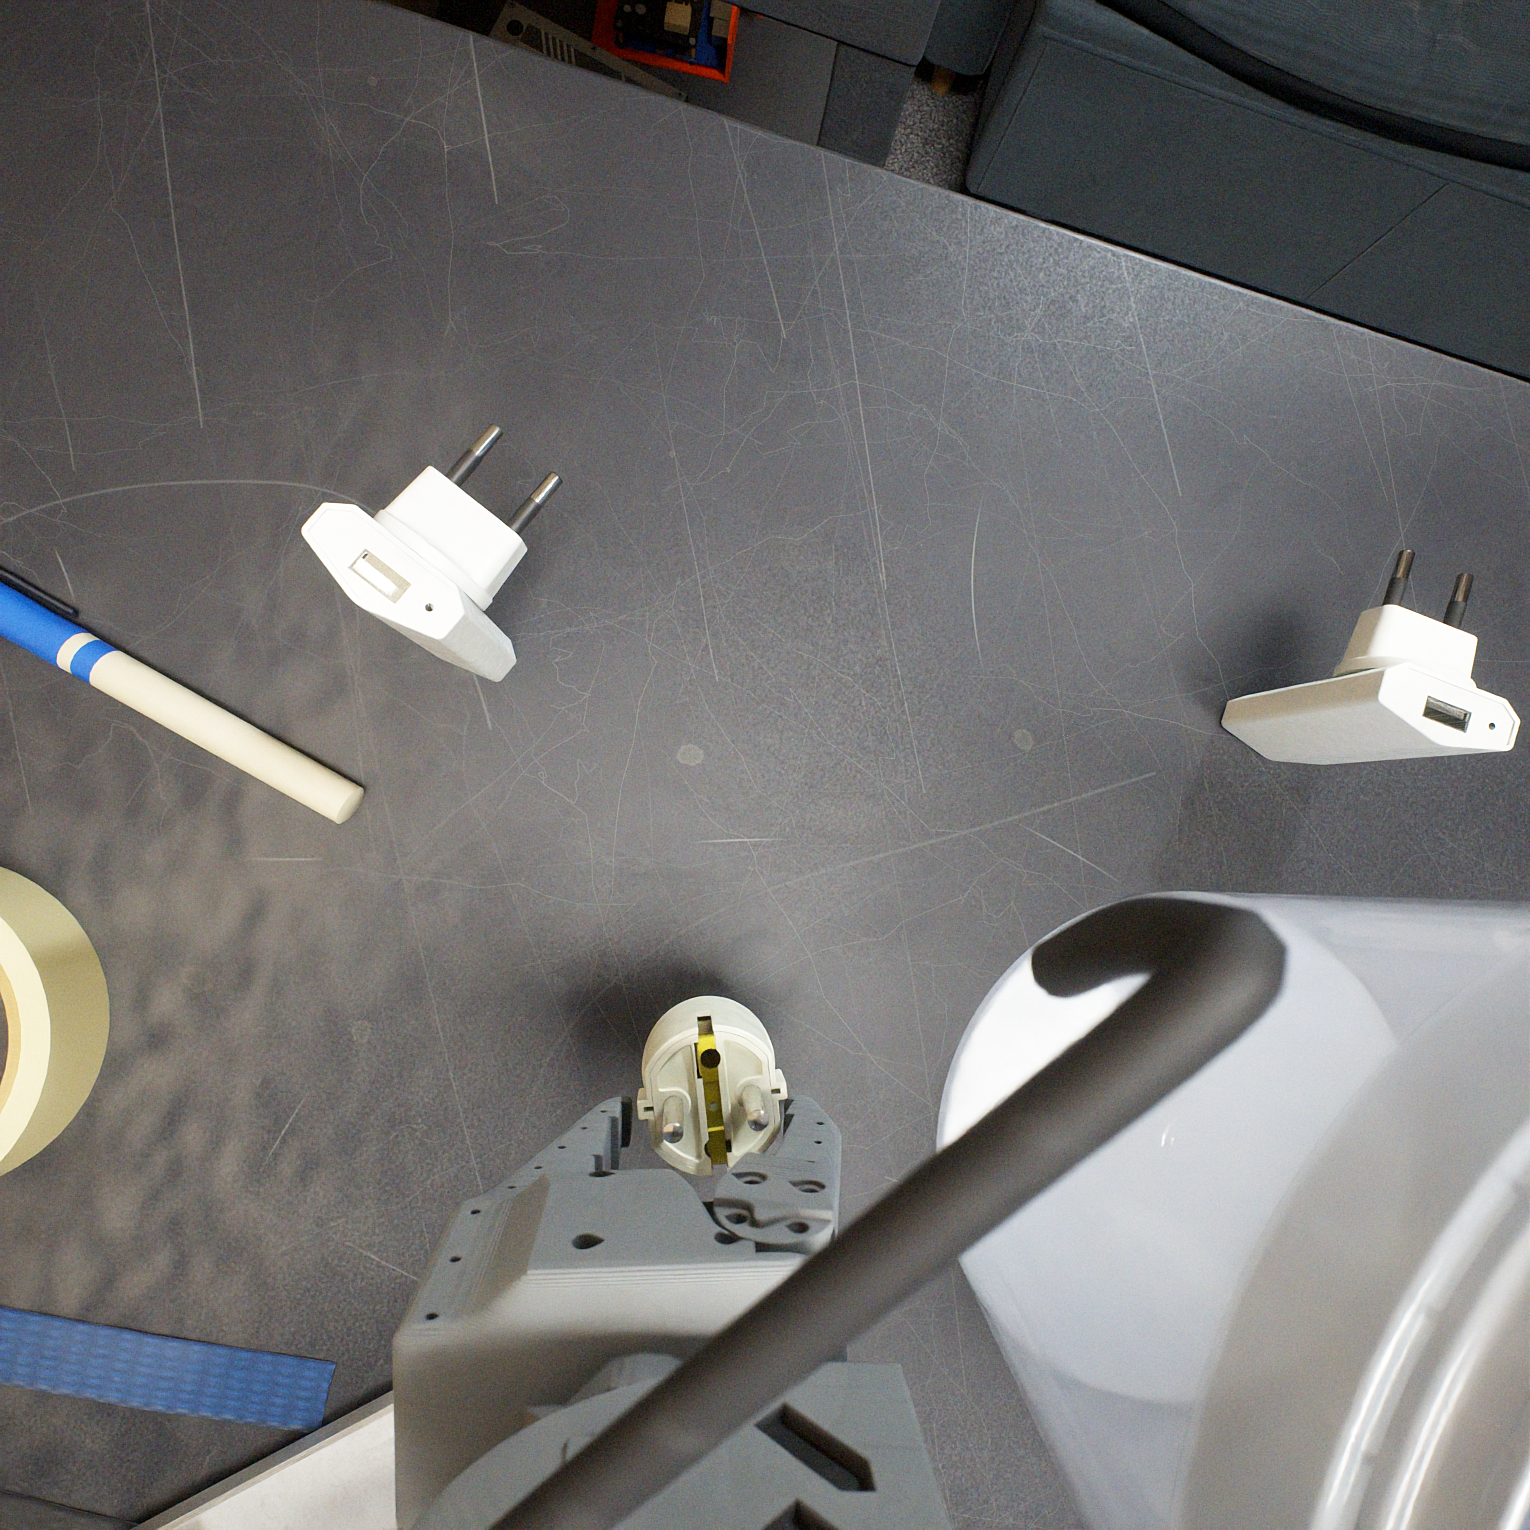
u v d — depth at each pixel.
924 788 0.280
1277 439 0.296
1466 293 1.069
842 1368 0.121
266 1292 0.255
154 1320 0.251
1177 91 0.908
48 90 0.259
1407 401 0.302
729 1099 0.213
